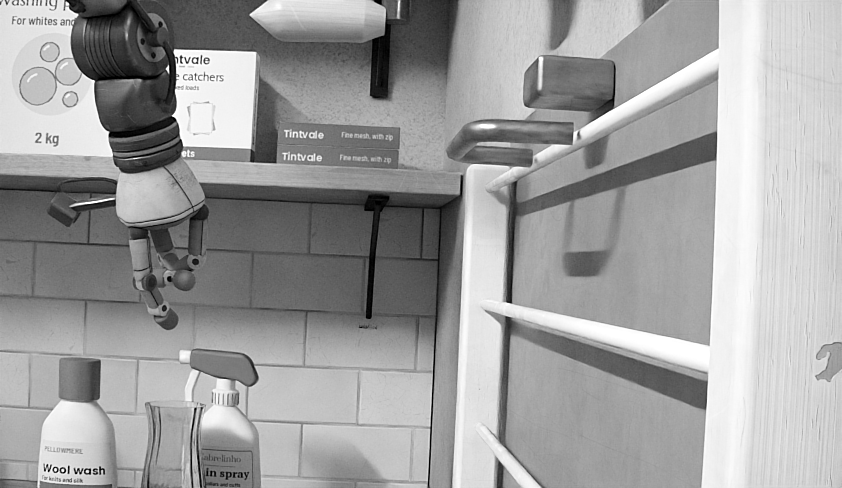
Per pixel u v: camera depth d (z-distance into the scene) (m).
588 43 0.614
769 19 0.221
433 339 1.512
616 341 0.364
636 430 0.413
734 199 0.226
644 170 0.419
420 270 1.513
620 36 0.540
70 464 1.239
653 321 0.398
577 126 0.548
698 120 0.355
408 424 1.508
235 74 1.276
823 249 0.221
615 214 0.463
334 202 1.489
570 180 0.560
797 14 0.222
